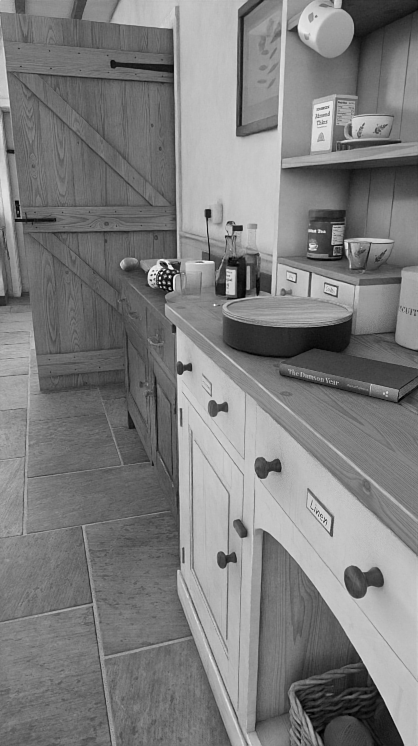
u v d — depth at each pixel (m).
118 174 3.087
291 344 0.905
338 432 0.635
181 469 1.480
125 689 1.336
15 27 2.717
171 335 1.615
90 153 3.006
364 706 1.147
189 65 2.754
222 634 1.251
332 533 0.666
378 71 1.216
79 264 3.150
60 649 1.452
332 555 0.673
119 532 1.952
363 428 0.646
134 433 2.754
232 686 1.179
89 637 1.492
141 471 2.379
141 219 3.186
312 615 1.089
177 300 1.807
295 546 0.788
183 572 1.585
